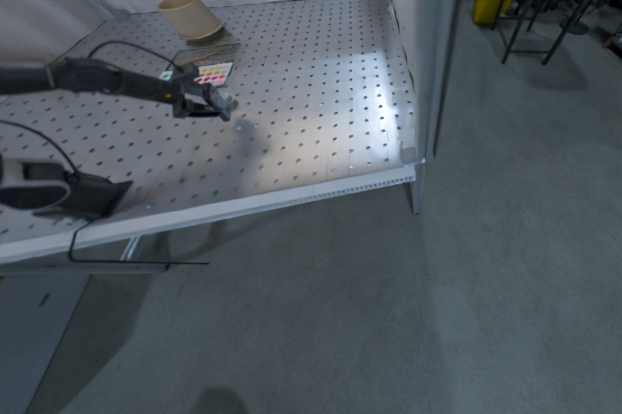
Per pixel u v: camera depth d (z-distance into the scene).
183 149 0.633
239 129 0.677
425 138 0.520
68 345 0.942
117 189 0.549
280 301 1.036
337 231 1.219
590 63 2.134
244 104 0.738
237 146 0.640
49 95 0.755
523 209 1.300
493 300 1.045
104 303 1.026
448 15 0.260
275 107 0.731
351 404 0.852
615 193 1.362
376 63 0.875
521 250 1.172
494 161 1.488
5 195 0.398
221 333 0.969
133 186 0.566
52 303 0.954
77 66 0.402
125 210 0.533
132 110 0.718
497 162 1.484
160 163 0.606
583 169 1.458
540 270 1.119
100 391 0.866
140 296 1.043
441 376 0.898
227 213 0.539
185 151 0.629
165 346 0.943
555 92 1.890
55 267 0.760
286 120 0.699
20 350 0.852
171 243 1.177
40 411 0.835
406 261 1.137
